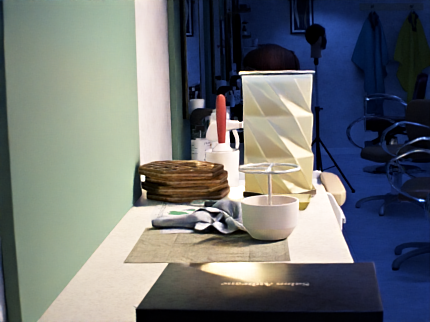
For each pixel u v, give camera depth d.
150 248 1.383
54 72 1.120
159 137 2.360
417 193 4.354
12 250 0.931
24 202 0.969
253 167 1.432
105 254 1.352
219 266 0.831
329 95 9.217
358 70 9.160
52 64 1.110
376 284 0.748
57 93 1.136
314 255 1.308
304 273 0.795
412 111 6.292
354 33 9.108
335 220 1.563
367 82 9.044
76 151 1.245
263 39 9.180
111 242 1.436
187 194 1.785
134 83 1.806
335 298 0.712
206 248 1.373
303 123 1.778
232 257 1.309
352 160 8.792
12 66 0.930
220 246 1.384
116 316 1.032
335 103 9.225
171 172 1.762
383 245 5.053
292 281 0.769
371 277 0.771
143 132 2.059
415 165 8.300
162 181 1.793
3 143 0.915
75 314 1.041
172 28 2.595
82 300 1.101
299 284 0.759
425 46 8.987
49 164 1.087
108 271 1.247
